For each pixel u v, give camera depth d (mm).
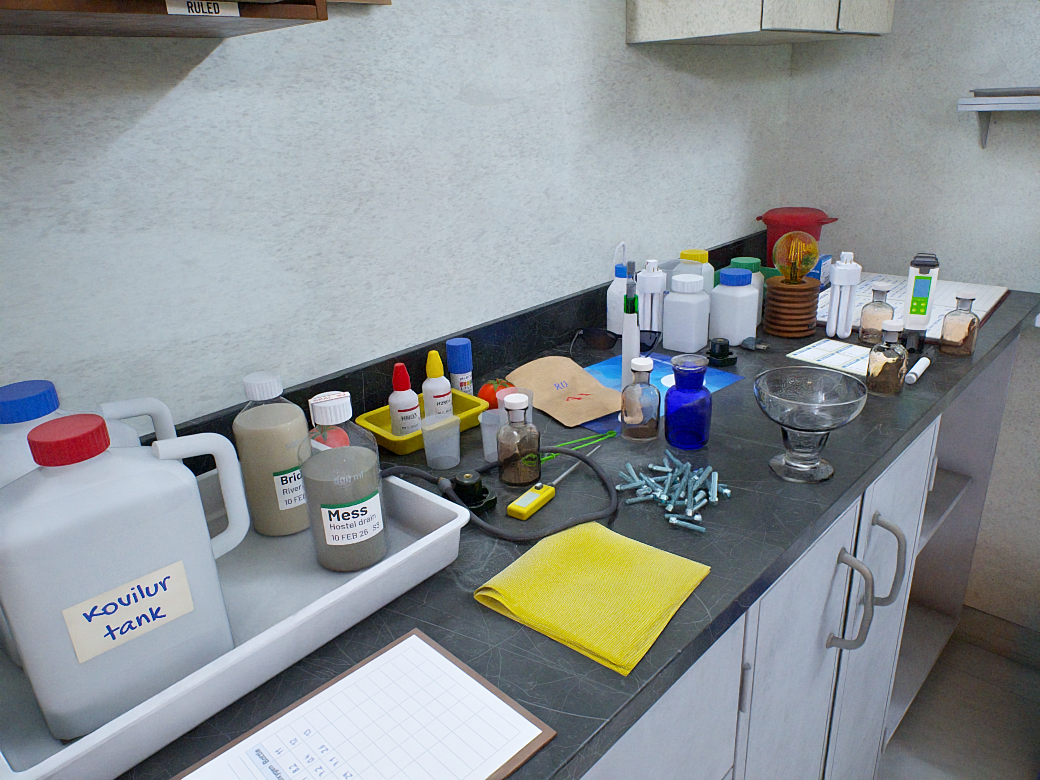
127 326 807
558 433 985
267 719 546
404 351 1079
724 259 1685
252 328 913
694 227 1598
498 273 1200
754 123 1684
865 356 1194
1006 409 1645
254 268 898
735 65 1572
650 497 810
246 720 551
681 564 697
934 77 1553
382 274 1036
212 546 611
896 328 1019
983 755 1547
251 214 880
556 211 1267
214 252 858
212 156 832
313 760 509
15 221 712
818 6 1212
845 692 1070
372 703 555
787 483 837
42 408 588
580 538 729
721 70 1538
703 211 1610
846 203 1749
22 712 563
